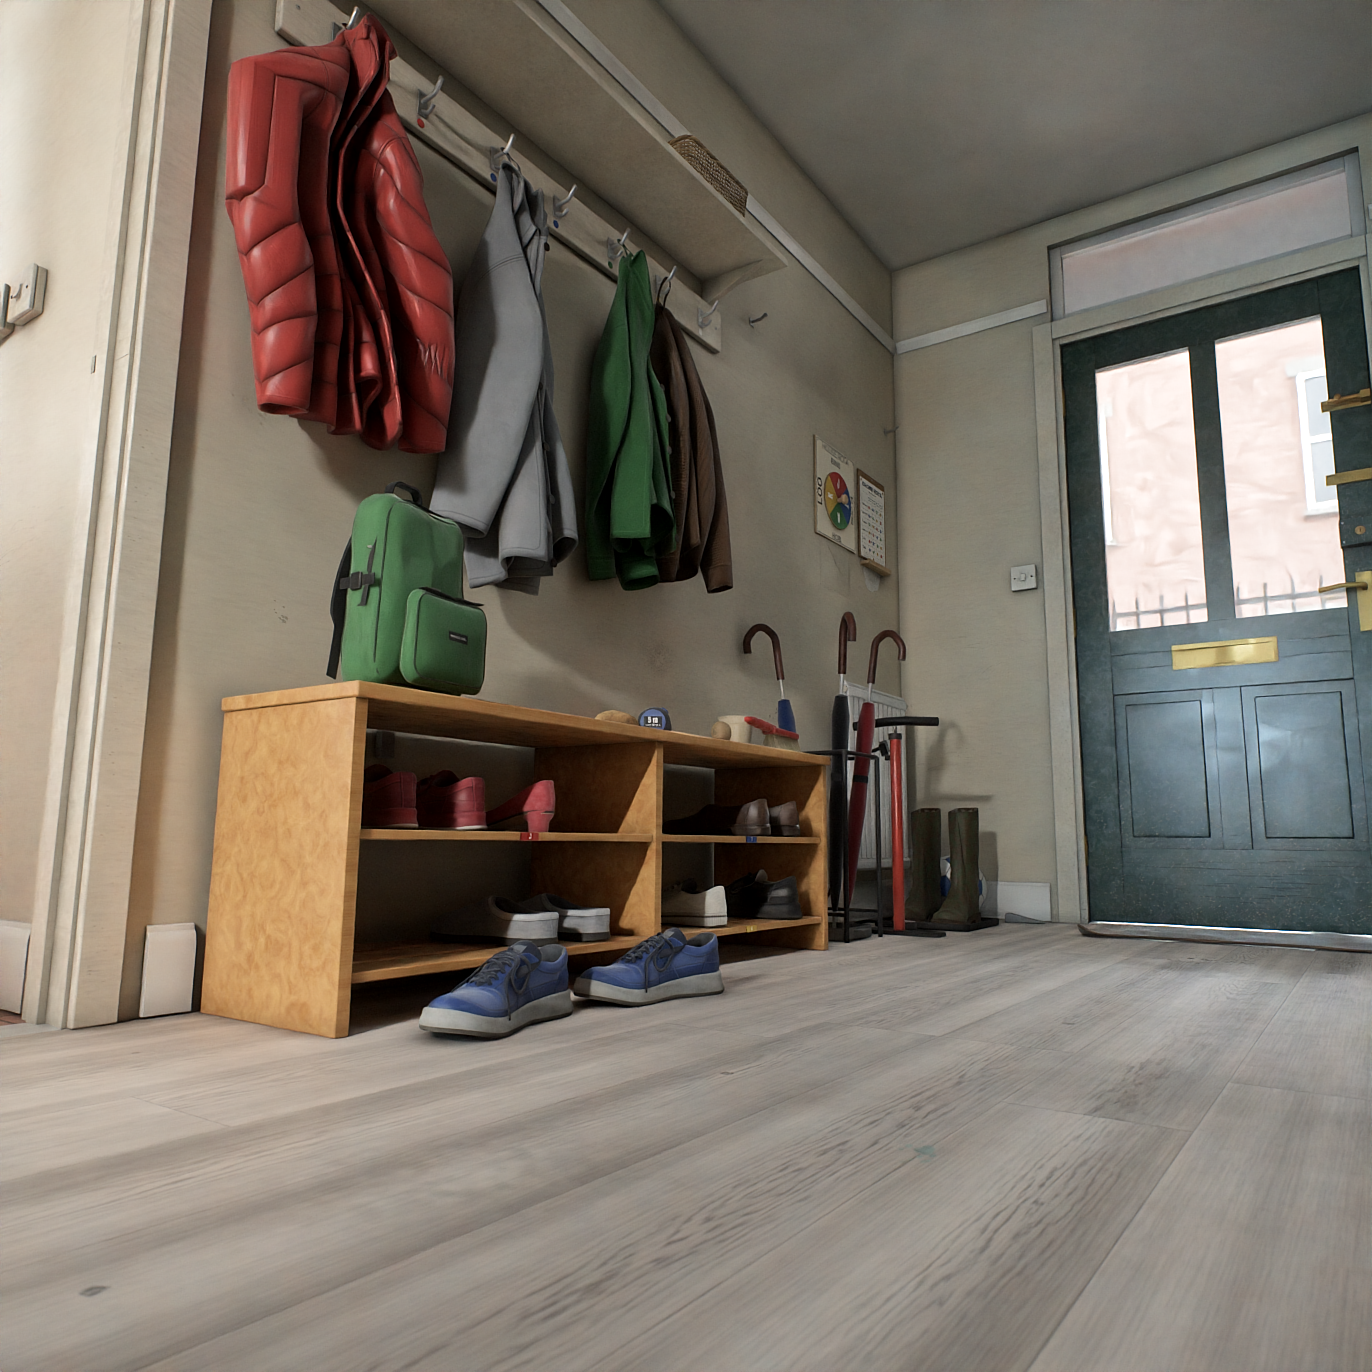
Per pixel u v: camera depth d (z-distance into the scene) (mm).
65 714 1422
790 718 2800
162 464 1495
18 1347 508
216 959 1466
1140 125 3213
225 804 1505
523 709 1610
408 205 1716
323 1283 584
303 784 1400
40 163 1844
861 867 3192
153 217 1514
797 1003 1616
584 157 2325
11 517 1708
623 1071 1128
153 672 1475
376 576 1534
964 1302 568
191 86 1582
